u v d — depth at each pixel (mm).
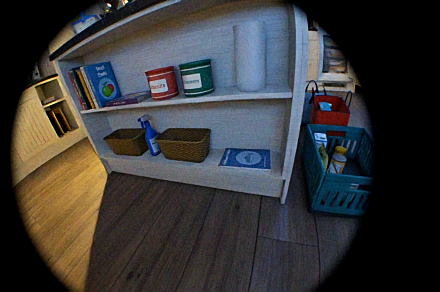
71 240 765
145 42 757
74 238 775
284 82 634
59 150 1896
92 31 598
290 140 575
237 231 682
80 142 2065
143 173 1131
